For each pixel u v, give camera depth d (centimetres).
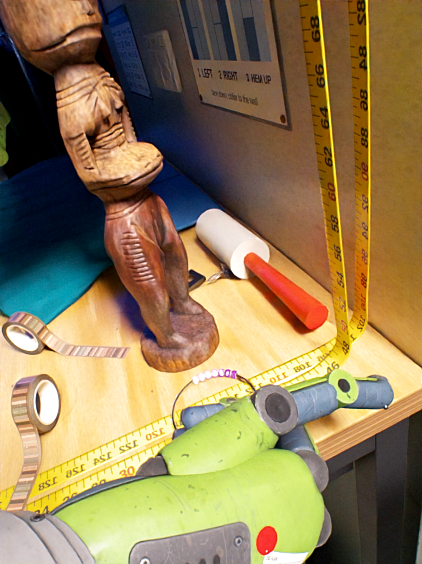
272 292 40.0
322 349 32.2
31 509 27.1
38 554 9.8
